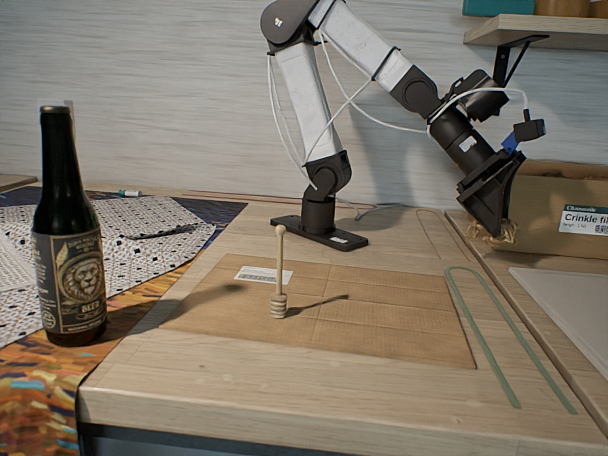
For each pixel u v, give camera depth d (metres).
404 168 1.115
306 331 0.510
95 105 1.143
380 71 0.733
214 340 0.489
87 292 0.448
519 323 0.566
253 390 0.413
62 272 0.430
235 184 1.166
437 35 1.026
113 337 0.481
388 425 0.384
